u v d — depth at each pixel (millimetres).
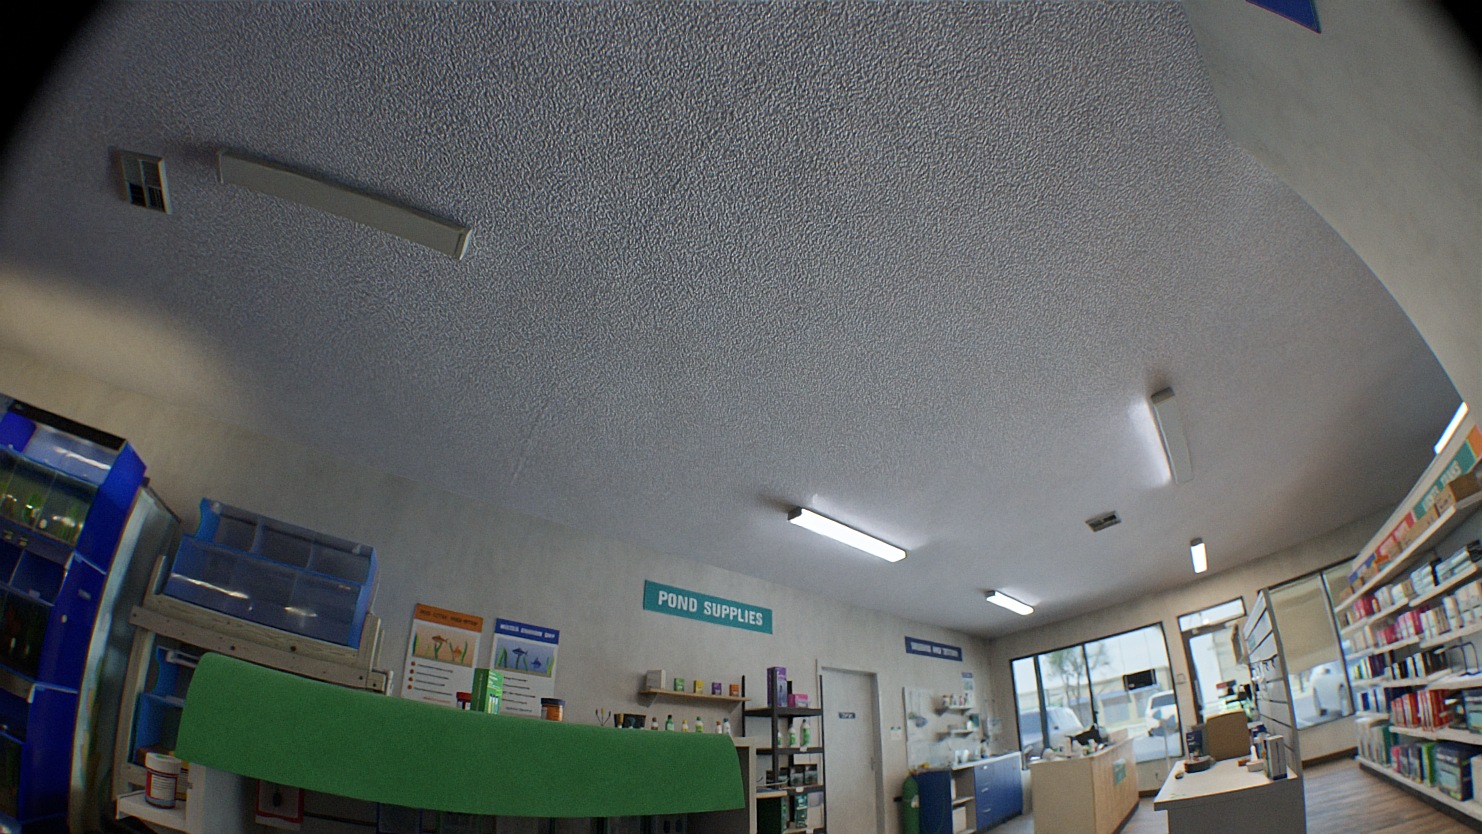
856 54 834
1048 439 2424
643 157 1113
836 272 1542
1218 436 2218
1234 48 422
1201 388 1870
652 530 3480
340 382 1771
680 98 951
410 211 1078
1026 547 3854
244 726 380
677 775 803
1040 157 1039
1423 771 1083
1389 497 2602
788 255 1477
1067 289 1499
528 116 928
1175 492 2894
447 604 2630
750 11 729
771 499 3088
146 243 671
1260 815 833
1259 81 434
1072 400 2103
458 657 2576
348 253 1175
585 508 3141
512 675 2774
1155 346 1681
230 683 389
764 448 2568
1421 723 1269
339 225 1060
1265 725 1366
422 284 1398
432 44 643
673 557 3910
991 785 5067
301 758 424
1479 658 771
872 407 2249
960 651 6560
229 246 916
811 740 4244
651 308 1675
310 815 635
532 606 3015
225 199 750
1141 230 1184
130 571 1090
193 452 1612
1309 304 1188
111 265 619
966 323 1727
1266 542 3787
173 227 702
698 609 3904
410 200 1073
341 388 1810
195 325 1144
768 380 2079
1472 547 720
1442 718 1005
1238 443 2250
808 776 3627
